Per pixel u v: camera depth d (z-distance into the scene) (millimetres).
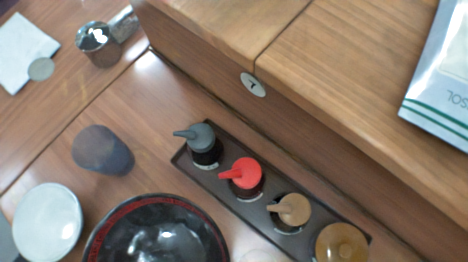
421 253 403
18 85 558
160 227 432
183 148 485
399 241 415
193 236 424
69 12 633
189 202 379
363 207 431
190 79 533
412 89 232
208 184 470
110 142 513
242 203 456
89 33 503
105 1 635
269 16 301
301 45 286
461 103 213
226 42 295
